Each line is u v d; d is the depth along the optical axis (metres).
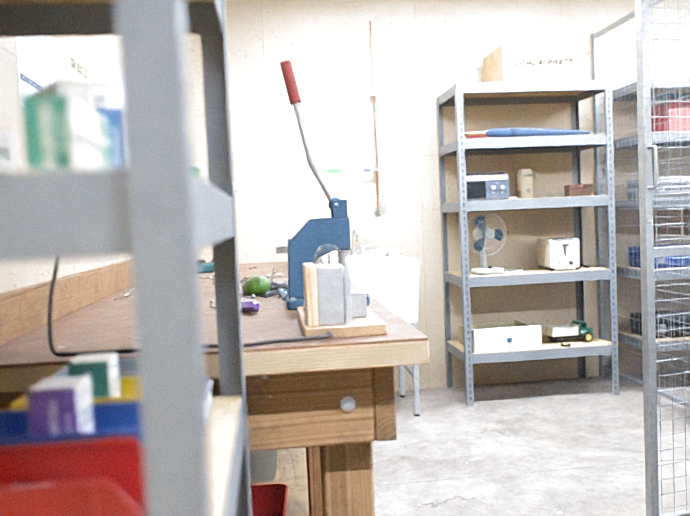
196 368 0.440
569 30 4.362
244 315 1.499
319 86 4.211
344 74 4.223
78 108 0.500
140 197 0.432
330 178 4.246
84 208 0.431
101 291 1.984
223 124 1.029
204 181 0.586
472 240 4.078
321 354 1.111
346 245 1.588
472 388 3.928
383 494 2.736
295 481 2.385
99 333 1.333
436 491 2.742
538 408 3.827
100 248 0.434
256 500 2.089
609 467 2.913
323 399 1.165
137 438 0.627
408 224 4.313
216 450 0.794
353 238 4.198
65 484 0.497
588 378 4.451
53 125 0.476
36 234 0.429
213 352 1.092
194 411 0.442
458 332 4.270
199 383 0.441
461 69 4.300
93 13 0.998
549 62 3.943
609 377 4.436
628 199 4.310
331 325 1.179
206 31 1.016
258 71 4.167
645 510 2.487
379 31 4.233
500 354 3.939
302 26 4.182
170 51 0.429
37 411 0.641
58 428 0.644
